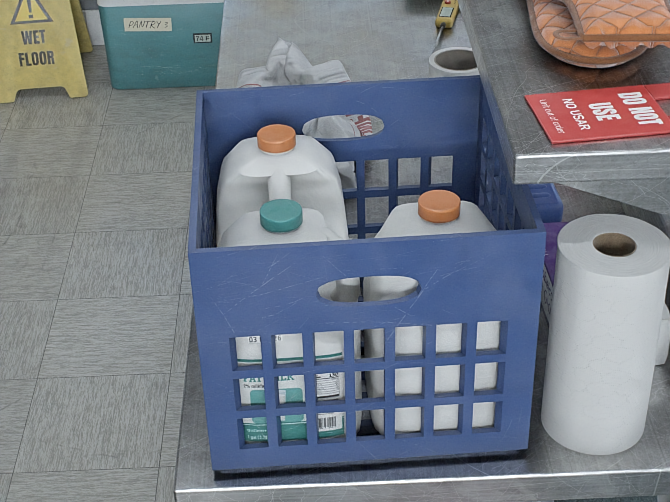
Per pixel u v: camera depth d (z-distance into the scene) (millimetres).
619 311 1169
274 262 1119
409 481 1253
